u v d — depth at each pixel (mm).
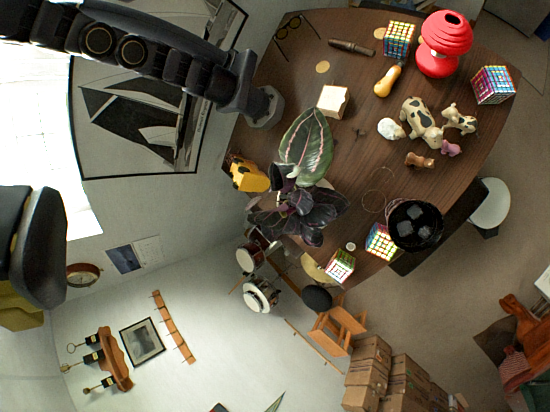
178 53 158
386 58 189
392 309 882
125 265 736
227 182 1037
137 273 878
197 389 478
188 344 713
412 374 519
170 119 476
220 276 1320
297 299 1454
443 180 184
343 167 333
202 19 258
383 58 193
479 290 367
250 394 556
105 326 475
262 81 436
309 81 332
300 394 617
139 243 744
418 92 174
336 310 1032
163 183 659
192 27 265
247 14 311
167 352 598
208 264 1366
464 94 103
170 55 150
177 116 489
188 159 674
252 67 272
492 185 216
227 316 1026
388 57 185
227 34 352
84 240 427
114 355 377
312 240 284
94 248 493
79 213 467
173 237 977
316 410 500
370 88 240
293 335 1080
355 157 308
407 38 112
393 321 867
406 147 226
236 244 1769
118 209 528
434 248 302
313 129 203
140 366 429
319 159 210
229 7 261
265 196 530
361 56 223
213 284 1217
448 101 135
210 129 657
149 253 864
